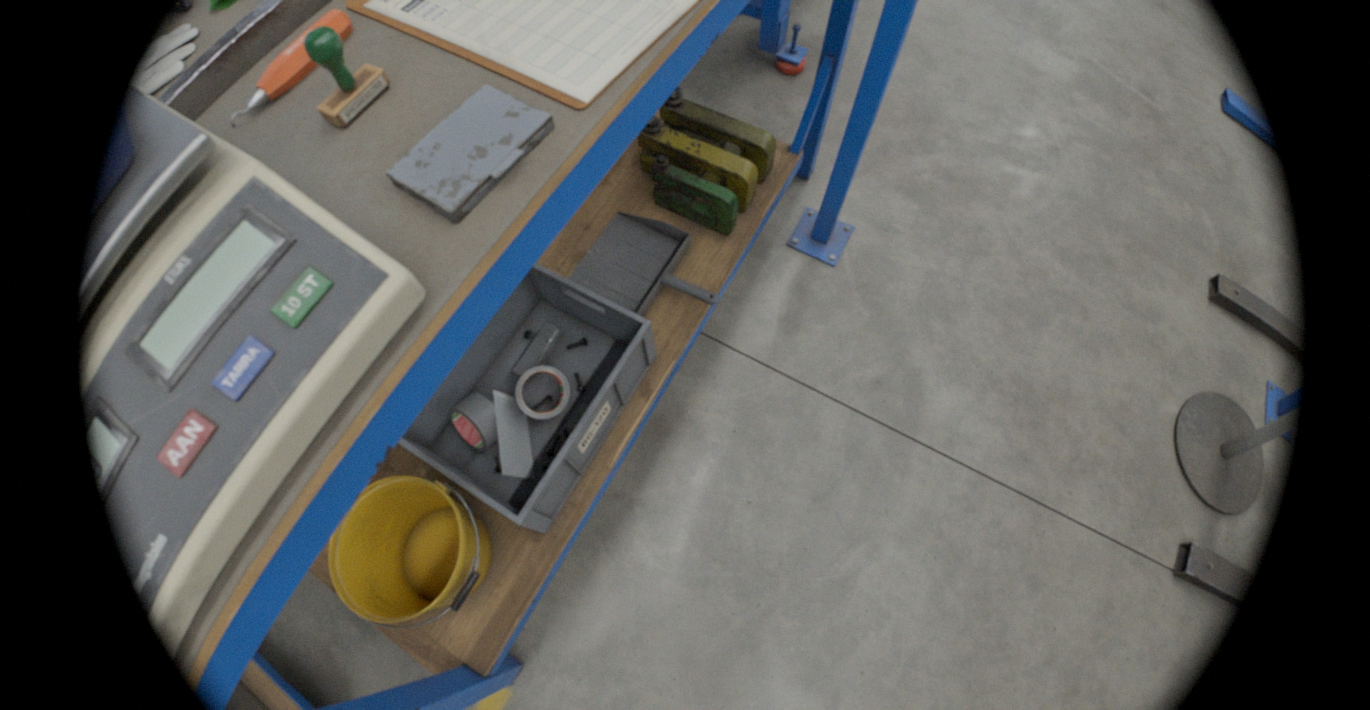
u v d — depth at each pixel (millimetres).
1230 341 1360
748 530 1175
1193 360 1337
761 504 1198
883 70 973
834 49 1197
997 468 1225
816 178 1601
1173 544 1131
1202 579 1045
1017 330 1380
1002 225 1527
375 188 386
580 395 1061
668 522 1183
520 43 450
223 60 428
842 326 1388
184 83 405
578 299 1033
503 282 404
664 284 1138
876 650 1066
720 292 1195
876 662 1056
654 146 1219
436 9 477
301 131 416
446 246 362
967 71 1820
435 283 350
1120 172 1626
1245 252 1498
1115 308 1408
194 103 421
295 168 398
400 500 874
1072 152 1659
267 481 273
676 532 1174
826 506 1195
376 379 321
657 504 1200
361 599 757
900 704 1019
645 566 1144
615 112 431
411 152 382
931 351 1356
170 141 263
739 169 1161
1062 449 1241
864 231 1517
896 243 1499
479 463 1003
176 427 249
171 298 258
